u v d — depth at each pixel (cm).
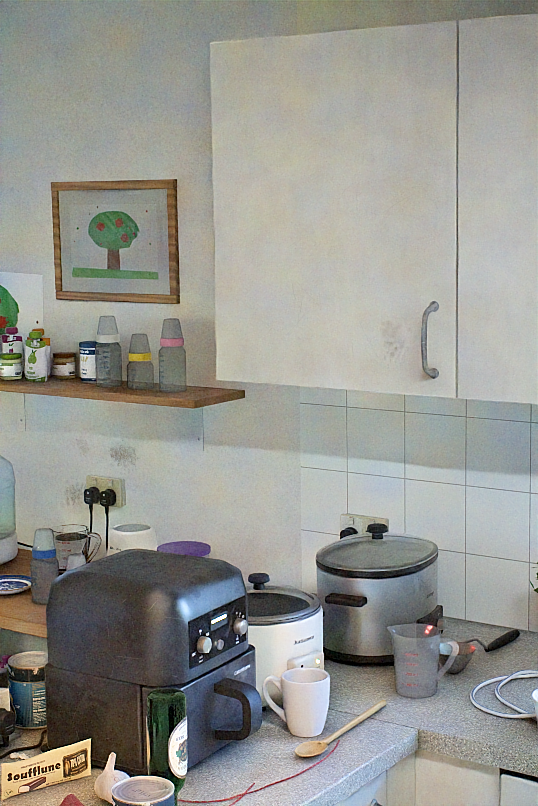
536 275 255.6
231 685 230.3
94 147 354.7
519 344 259.2
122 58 346.1
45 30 359.1
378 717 253.0
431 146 264.4
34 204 368.6
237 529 343.8
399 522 316.4
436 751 246.0
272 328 290.1
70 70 356.0
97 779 219.1
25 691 248.3
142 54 342.4
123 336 356.9
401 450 313.8
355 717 253.2
